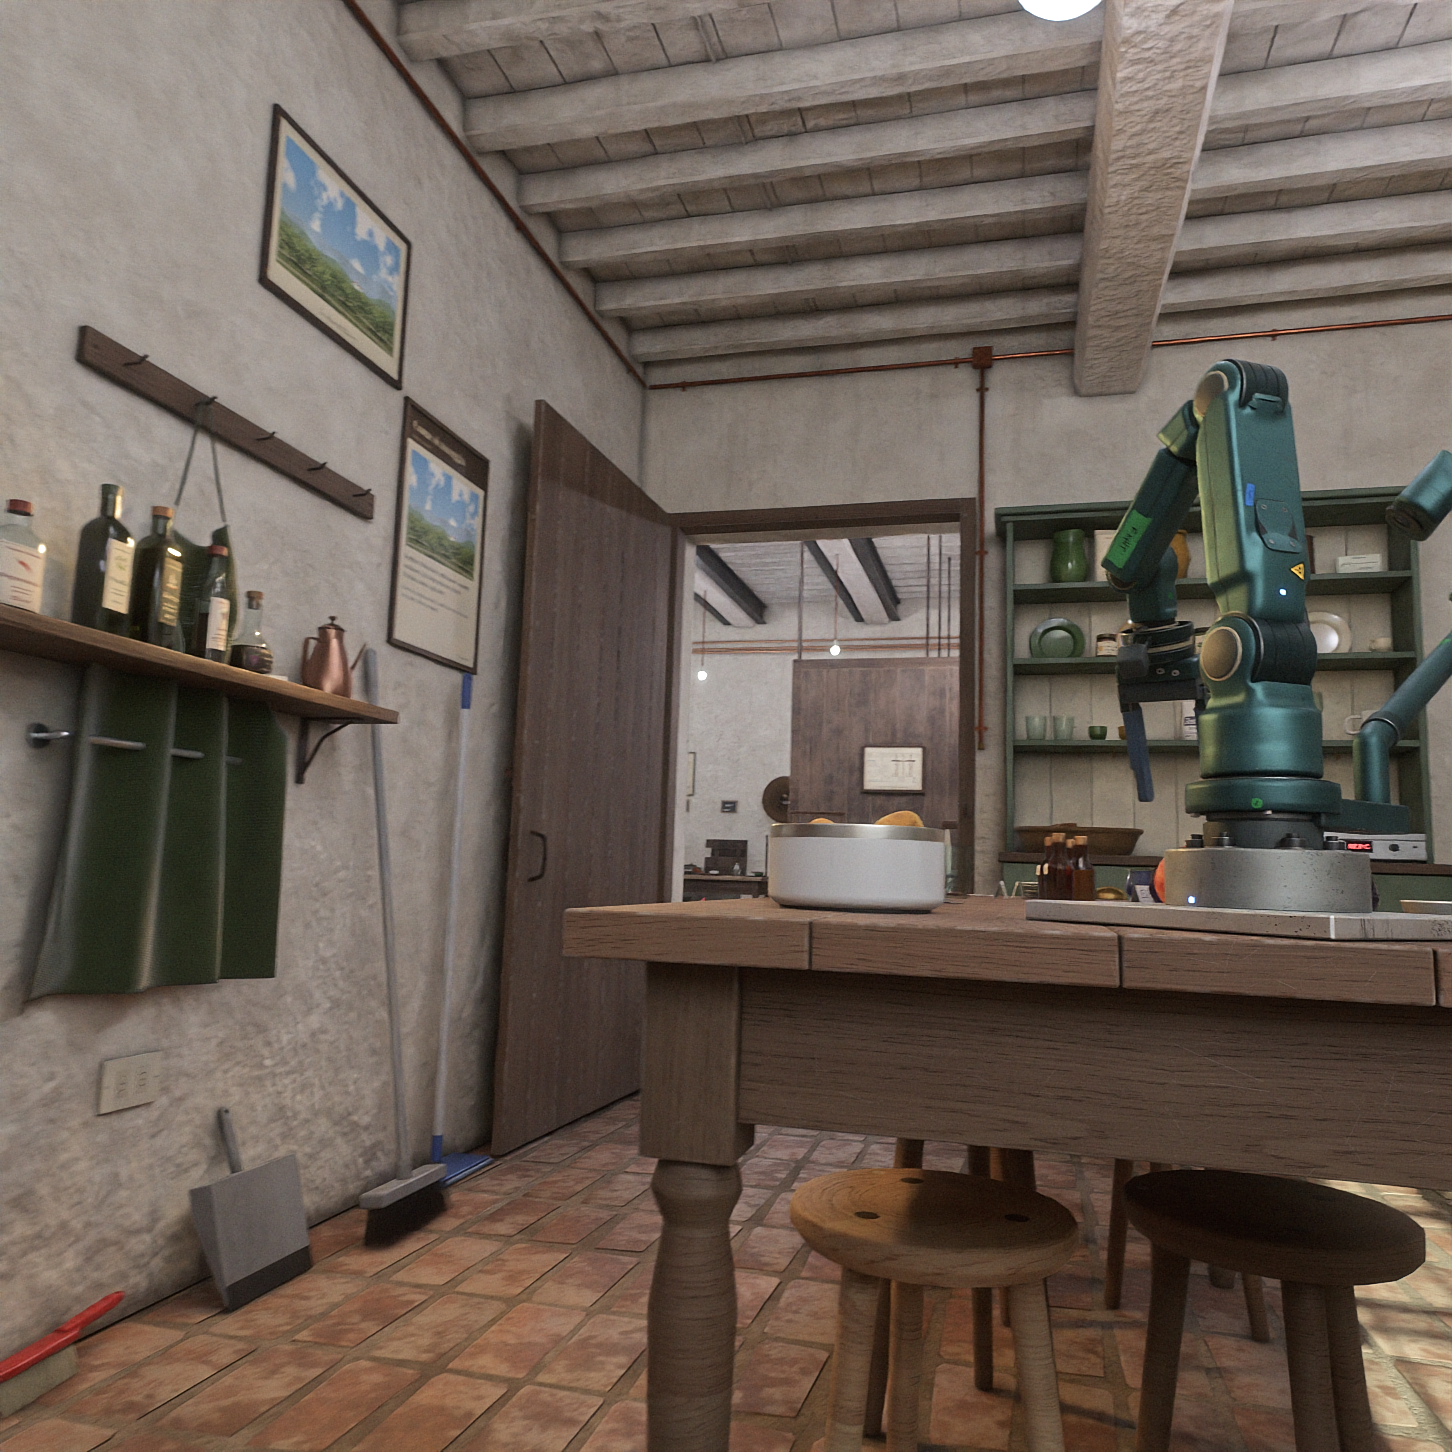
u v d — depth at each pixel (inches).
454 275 121.74
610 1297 83.51
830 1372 72.22
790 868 40.31
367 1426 63.57
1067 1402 69.08
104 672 73.23
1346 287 149.06
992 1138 31.59
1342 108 115.58
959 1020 32.24
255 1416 64.19
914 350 171.04
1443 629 147.29
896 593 507.70
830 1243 42.36
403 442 110.91
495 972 130.61
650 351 174.22
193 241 83.71
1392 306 154.28
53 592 71.58
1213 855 34.14
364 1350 73.31
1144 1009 31.03
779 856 40.98
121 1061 76.38
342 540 101.60
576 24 107.67
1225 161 128.09
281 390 93.39
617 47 115.71
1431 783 145.23
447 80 120.58
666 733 172.85
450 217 120.98
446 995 114.25
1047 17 74.41
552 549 133.50
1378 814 36.00
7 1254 68.46
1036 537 160.79
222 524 86.50
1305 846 33.69
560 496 135.88
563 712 136.06
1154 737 154.00
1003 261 147.25
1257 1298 79.52
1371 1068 29.45
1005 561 163.17
